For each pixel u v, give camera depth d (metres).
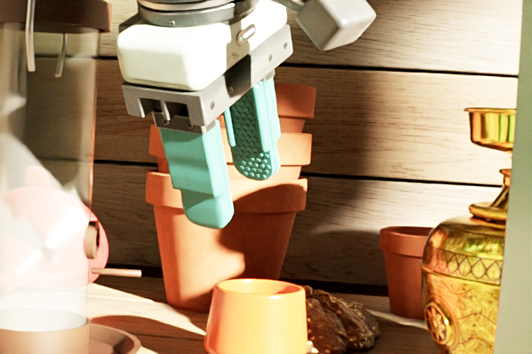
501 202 0.581
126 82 0.476
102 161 1.034
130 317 0.751
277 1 0.436
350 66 0.957
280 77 0.958
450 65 0.926
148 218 0.993
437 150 0.934
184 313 0.780
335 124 0.951
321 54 0.948
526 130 0.122
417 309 0.800
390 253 0.810
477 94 0.923
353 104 0.946
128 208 0.996
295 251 0.967
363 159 0.948
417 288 0.795
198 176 0.502
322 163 0.956
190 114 0.463
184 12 0.450
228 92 0.475
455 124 0.929
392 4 0.932
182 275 0.788
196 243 0.773
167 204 0.773
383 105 0.941
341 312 0.684
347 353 0.672
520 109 0.123
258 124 0.538
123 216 0.998
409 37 0.931
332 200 0.956
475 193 0.930
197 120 0.463
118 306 0.792
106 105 0.993
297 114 0.774
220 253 0.772
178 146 0.496
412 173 0.940
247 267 0.780
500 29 0.914
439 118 0.931
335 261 0.960
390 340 0.717
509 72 0.916
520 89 0.124
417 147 0.937
